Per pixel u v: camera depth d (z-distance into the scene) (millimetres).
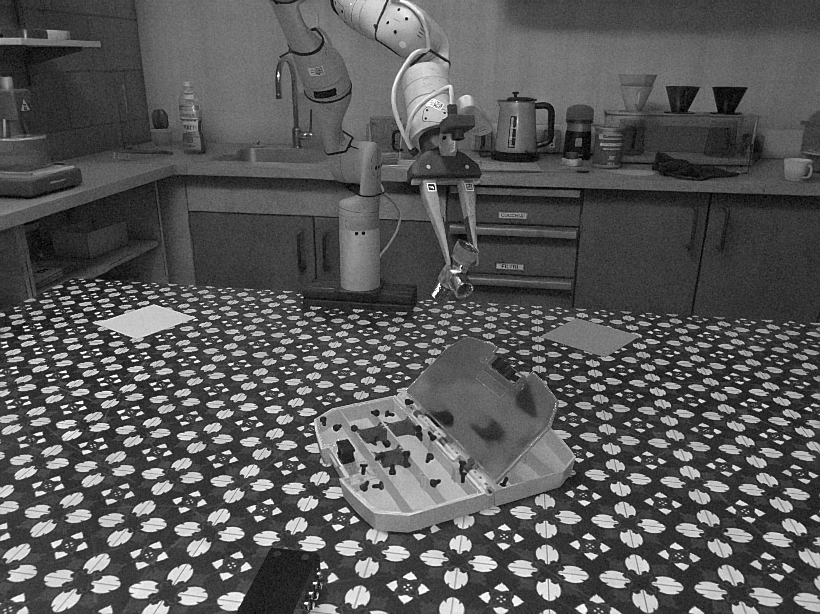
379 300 1537
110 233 2280
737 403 1139
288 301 1604
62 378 1211
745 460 976
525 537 816
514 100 2405
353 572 758
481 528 831
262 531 823
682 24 2531
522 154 2450
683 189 2113
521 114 2413
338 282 1616
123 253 2270
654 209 2194
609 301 2322
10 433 1033
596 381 1214
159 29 2842
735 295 2247
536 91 2692
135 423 1064
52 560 773
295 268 2464
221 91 2891
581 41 2605
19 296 1778
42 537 810
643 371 1254
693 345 1371
